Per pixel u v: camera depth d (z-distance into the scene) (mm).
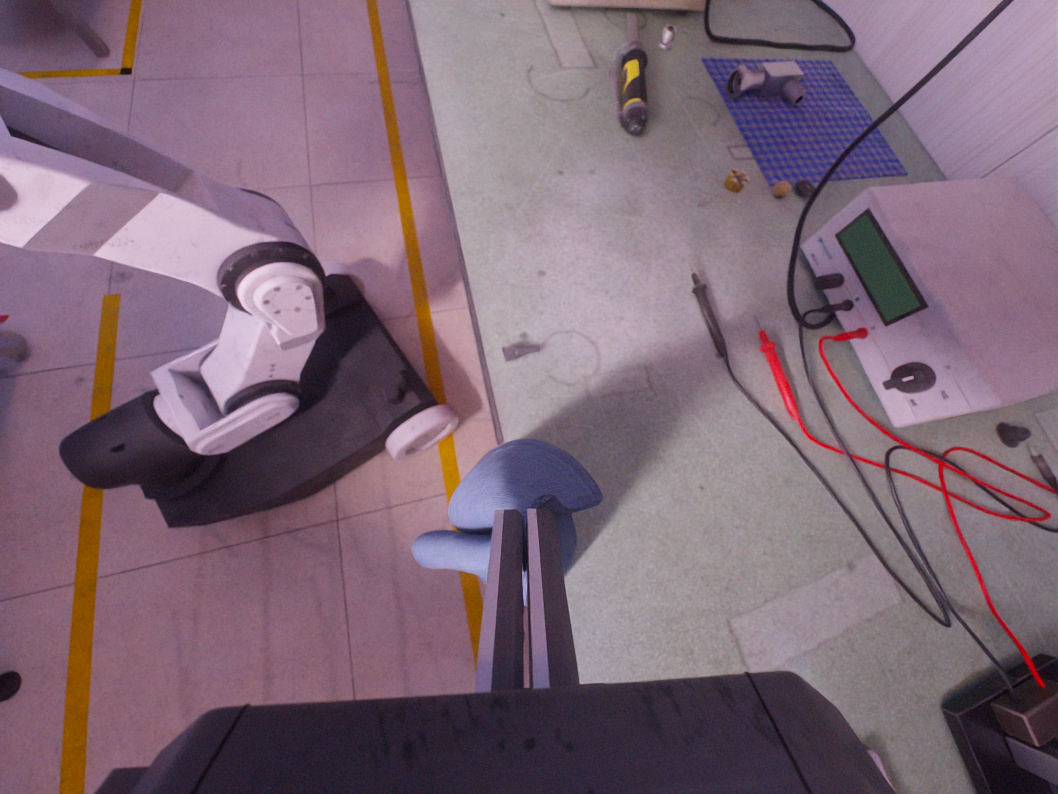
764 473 332
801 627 295
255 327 610
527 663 920
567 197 401
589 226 393
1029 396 284
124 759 758
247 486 805
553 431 317
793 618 296
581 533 294
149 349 1023
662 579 291
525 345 338
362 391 885
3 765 726
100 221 356
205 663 828
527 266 365
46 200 310
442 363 1134
